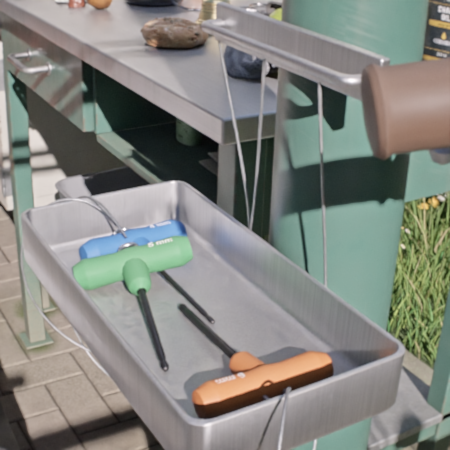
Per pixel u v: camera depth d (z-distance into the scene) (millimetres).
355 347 518
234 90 907
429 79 258
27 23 1339
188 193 689
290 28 514
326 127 529
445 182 1089
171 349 537
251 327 566
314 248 568
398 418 1277
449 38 1036
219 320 573
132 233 641
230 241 639
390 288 607
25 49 1473
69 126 1888
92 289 598
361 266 571
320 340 550
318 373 489
